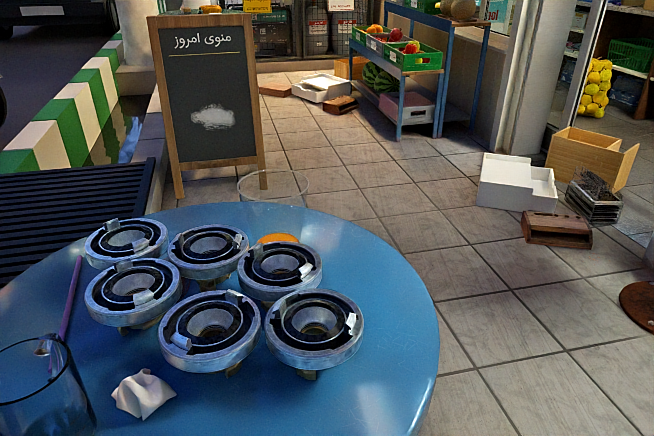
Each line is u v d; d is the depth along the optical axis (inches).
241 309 18.95
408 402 17.44
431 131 125.10
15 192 82.29
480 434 47.68
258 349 19.73
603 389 52.54
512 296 66.38
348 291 23.02
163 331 17.62
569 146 94.39
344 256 25.61
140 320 18.68
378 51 124.88
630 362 55.86
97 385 18.17
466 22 108.46
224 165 91.67
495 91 112.48
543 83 102.54
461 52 125.80
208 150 90.34
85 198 79.66
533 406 50.57
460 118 120.23
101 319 18.59
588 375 54.31
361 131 125.28
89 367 18.94
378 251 26.02
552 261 73.63
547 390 52.37
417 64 110.13
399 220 84.65
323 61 185.09
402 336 20.37
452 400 51.20
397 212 87.31
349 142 118.38
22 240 68.38
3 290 23.19
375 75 140.32
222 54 85.74
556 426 48.51
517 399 51.34
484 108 118.04
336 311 18.33
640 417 49.42
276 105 145.94
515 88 104.61
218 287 23.32
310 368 16.68
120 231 23.72
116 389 17.68
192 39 83.88
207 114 88.27
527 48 99.05
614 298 65.95
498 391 52.25
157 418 16.89
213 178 100.34
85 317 21.48
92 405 17.38
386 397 17.63
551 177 92.18
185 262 21.28
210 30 84.09
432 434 47.67
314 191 94.75
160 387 16.86
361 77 159.04
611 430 48.13
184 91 86.18
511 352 57.25
